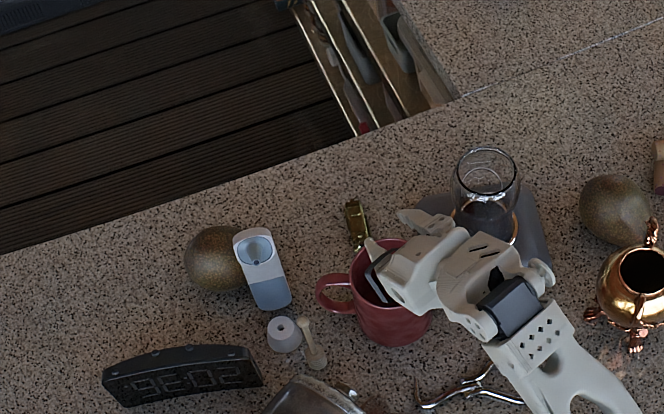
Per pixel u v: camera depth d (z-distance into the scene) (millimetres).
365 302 775
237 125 2255
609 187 872
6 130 2277
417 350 830
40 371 817
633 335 793
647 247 770
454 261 565
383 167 1007
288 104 2299
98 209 2072
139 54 2473
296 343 837
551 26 1160
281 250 930
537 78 1093
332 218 958
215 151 2195
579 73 1094
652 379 778
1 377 808
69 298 888
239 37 2501
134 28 2556
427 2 1211
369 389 800
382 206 967
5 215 2061
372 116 1857
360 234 925
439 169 1000
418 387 799
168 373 755
